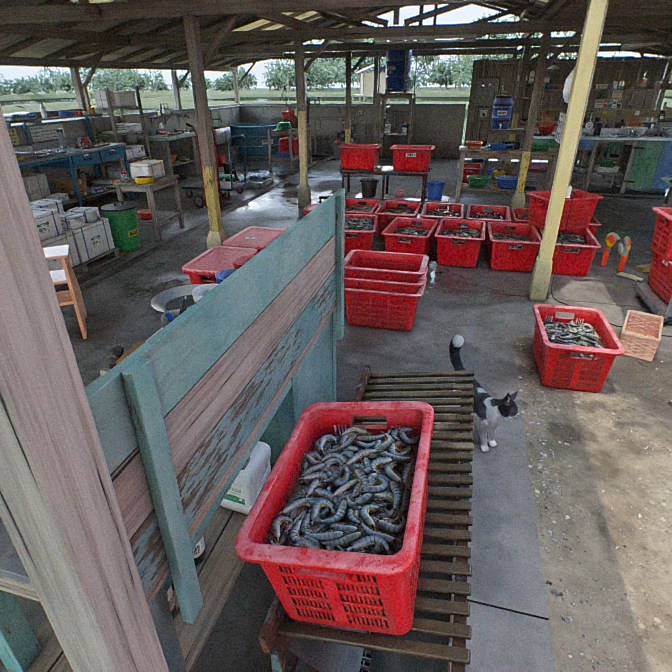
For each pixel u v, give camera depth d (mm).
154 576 925
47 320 496
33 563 602
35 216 4191
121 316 3893
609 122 10318
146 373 782
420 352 3333
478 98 10609
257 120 12283
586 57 3292
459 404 1997
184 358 938
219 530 1698
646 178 7653
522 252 4591
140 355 803
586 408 2749
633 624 1660
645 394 2866
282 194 8049
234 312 1132
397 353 3324
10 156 434
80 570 589
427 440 1326
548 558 1892
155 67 8939
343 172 7194
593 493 2186
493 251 4657
